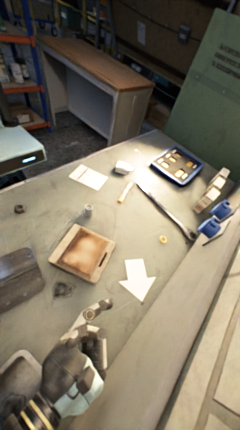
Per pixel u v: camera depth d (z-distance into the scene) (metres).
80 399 0.247
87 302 0.436
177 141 1.155
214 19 0.725
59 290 0.435
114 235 0.569
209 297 0.277
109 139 1.744
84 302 0.434
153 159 0.837
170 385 0.201
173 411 0.180
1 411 0.301
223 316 0.229
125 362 0.325
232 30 0.709
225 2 1.392
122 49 2.527
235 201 0.612
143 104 1.749
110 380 0.319
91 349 0.308
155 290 0.498
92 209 0.562
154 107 2.386
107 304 0.380
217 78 0.828
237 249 0.349
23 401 0.314
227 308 0.235
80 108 2.144
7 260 0.436
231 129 0.909
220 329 0.215
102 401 0.282
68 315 0.410
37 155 0.712
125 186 0.718
